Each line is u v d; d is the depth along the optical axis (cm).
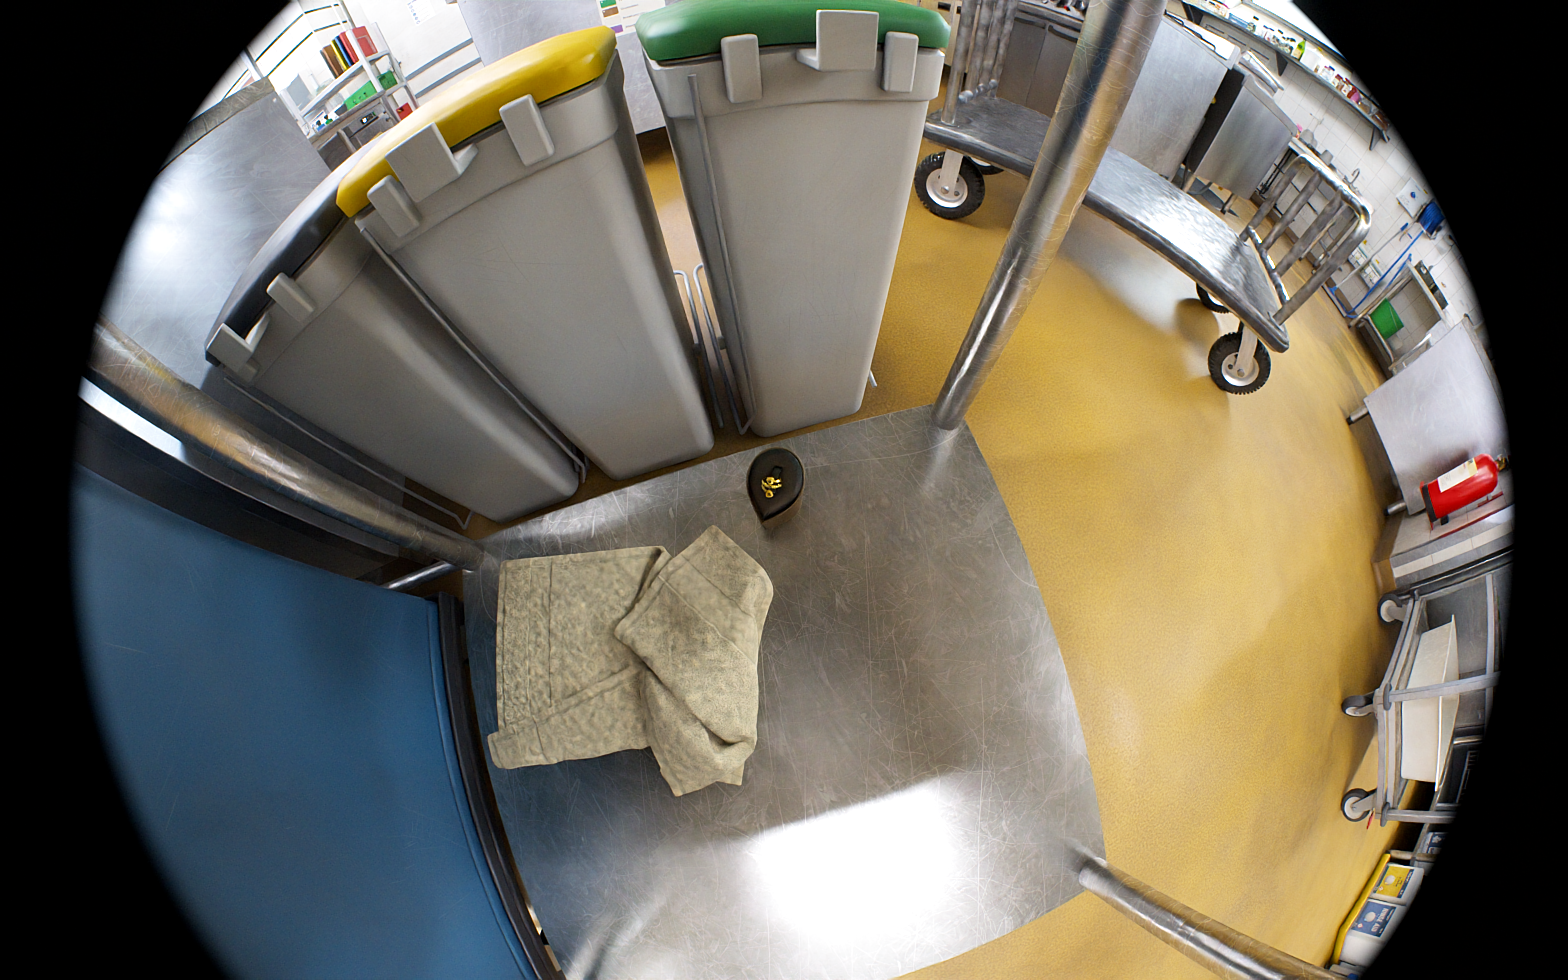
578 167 20.9
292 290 14.0
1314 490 62.9
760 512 40.9
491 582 43.2
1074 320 79.1
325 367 22.9
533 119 15.1
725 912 31.4
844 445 46.9
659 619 40.1
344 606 27.0
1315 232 27.1
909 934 29.6
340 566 43.8
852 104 21.4
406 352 28.4
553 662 39.8
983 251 86.8
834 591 41.8
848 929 30.3
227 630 12.1
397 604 35.3
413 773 28.7
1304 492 62.9
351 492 24.2
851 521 44.1
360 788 21.0
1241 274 51.3
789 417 65.6
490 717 38.1
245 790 8.8
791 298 41.6
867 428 47.5
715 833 34.4
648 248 32.5
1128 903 21.1
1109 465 66.8
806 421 68.4
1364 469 64.3
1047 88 93.6
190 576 9.1
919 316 78.6
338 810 17.3
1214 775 45.7
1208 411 71.1
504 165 17.7
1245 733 47.2
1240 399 72.7
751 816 35.0
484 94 12.3
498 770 36.1
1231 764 45.7
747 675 36.8
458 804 33.2
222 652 11.1
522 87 13.0
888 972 28.0
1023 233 21.8
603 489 68.5
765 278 37.9
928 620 40.5
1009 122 67.9
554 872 32.3
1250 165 78.0
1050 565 61.5
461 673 42.4
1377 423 53.3
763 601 41.1
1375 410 52.9
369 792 21.9
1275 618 53.8
